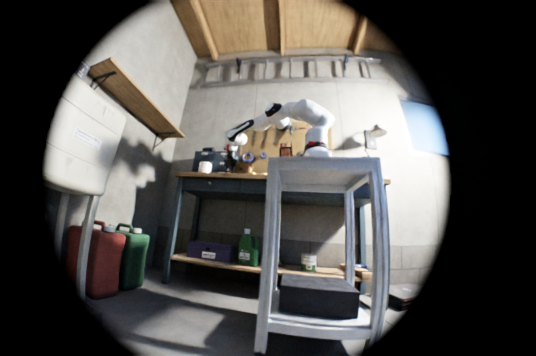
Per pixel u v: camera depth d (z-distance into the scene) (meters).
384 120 1.682
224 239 1.644
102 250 0.813
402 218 1.418
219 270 1.577
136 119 1.443
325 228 1.522
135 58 1.340
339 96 1.842
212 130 2.001
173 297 1.011
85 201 1.037
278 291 0.885
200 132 2.023
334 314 0.590
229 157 1.542
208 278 1.531
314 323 0.555
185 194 1.845
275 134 1.779
